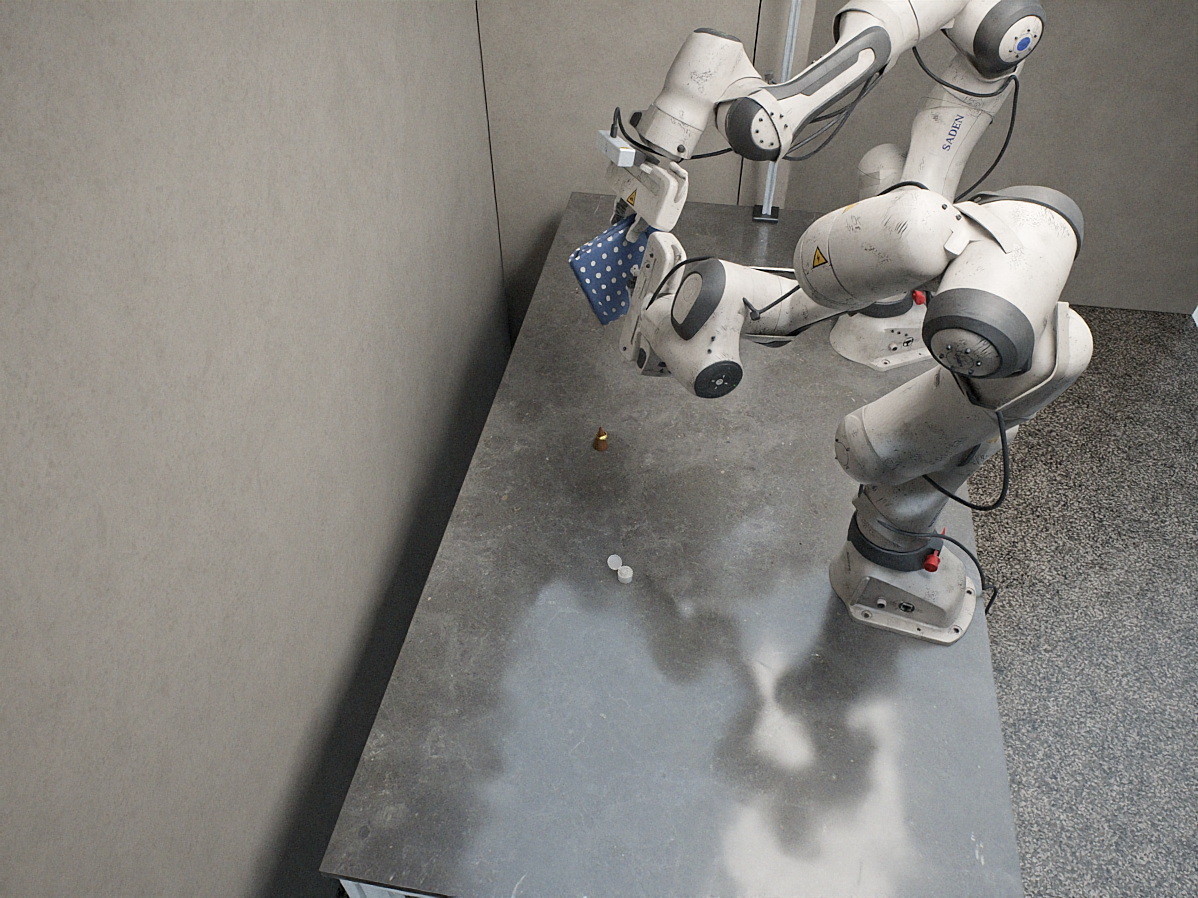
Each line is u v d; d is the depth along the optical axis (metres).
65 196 0.876
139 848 1.120
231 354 1.207
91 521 0.965
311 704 1.597
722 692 1.332
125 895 1.101
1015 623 2.244
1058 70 2.588
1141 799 1.938
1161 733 2.040
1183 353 2.937
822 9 2.576
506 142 2.325
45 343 0.871
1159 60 2.526
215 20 1.088
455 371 2.258
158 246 1.027
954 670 1.351
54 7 0.836
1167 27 2.465
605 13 2.058
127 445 1.011
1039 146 2.750
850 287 0.992
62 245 0.879
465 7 2.024
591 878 1.155
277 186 1.279
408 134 1.761
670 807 1.216
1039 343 0.933
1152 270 2.976
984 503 2.513
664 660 1.370
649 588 1.461
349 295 1.567
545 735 1.289
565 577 1.479
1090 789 1.954
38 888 0.945
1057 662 2.168
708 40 1.301
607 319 1.530
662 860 1.169
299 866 1.623
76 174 0.887
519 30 2.117
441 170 1.982
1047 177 2.813
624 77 2.155
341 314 1.542
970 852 1.170
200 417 1.150
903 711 1.307
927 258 0.921
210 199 1.119
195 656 1.200
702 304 1.199
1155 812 1.918
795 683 1.340
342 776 1.786
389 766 1.261
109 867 1.063
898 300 1.745
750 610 1.430
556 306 1.978
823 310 1.169
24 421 0.855
